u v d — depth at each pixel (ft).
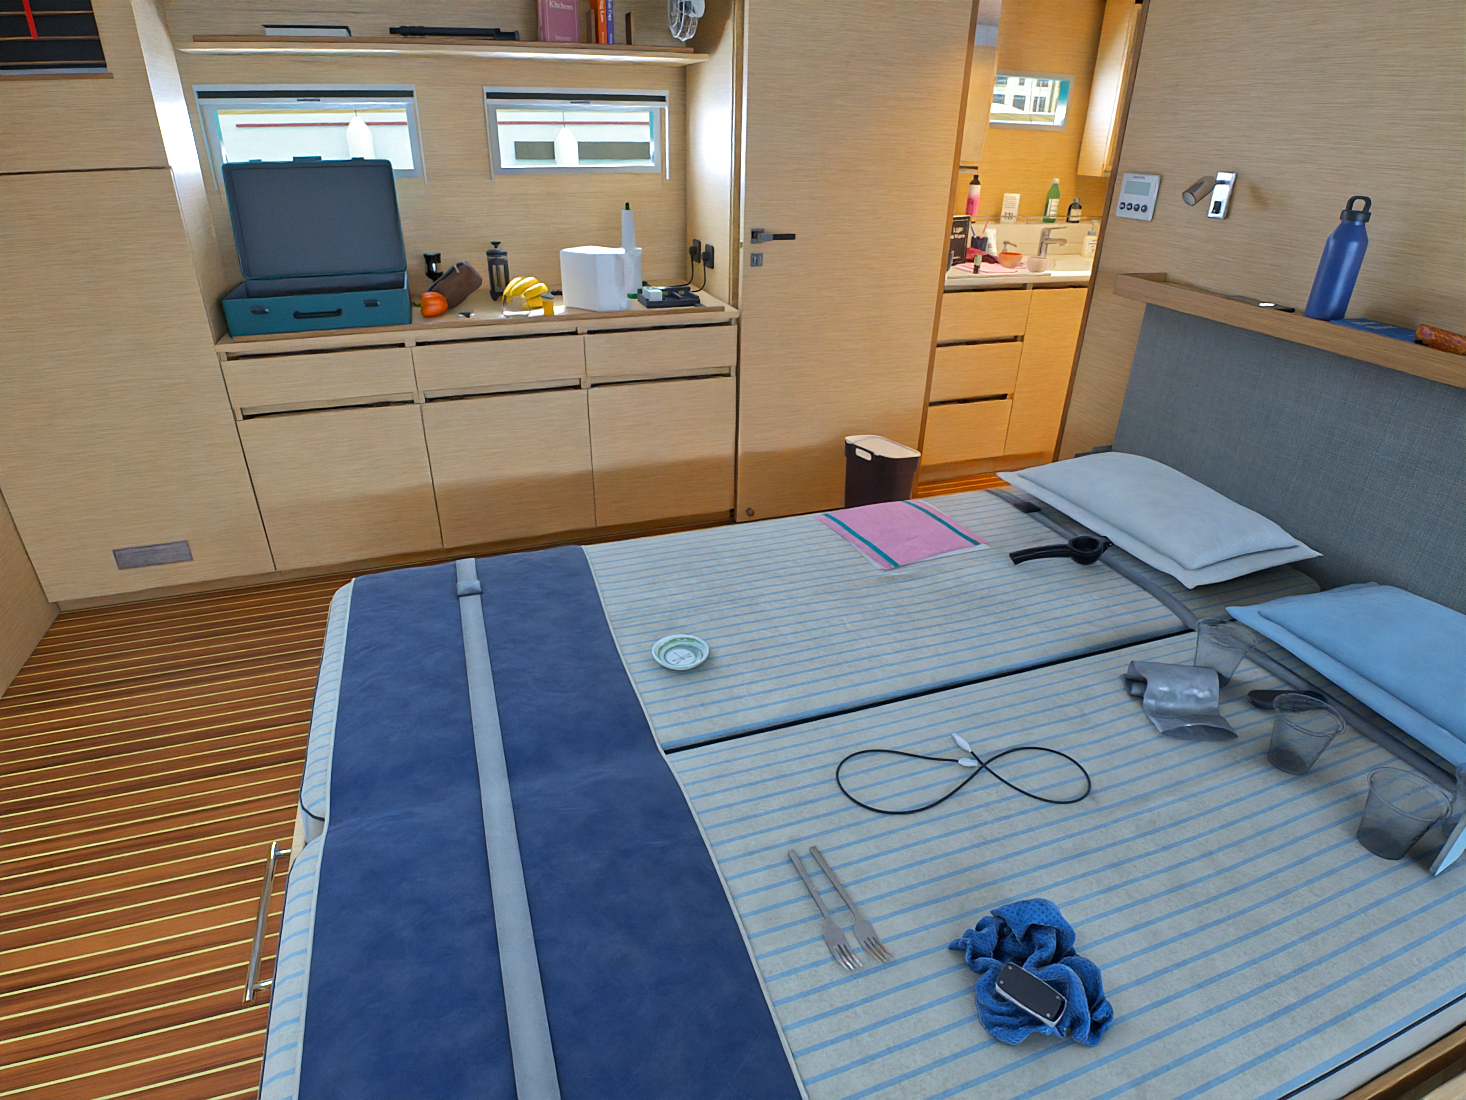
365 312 7.884
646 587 5.178
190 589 8.512
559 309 8.938
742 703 4.163
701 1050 2.520
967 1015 2.656
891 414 10.309
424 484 8.716
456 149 9.162
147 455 7.643
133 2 6.158
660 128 10.023
